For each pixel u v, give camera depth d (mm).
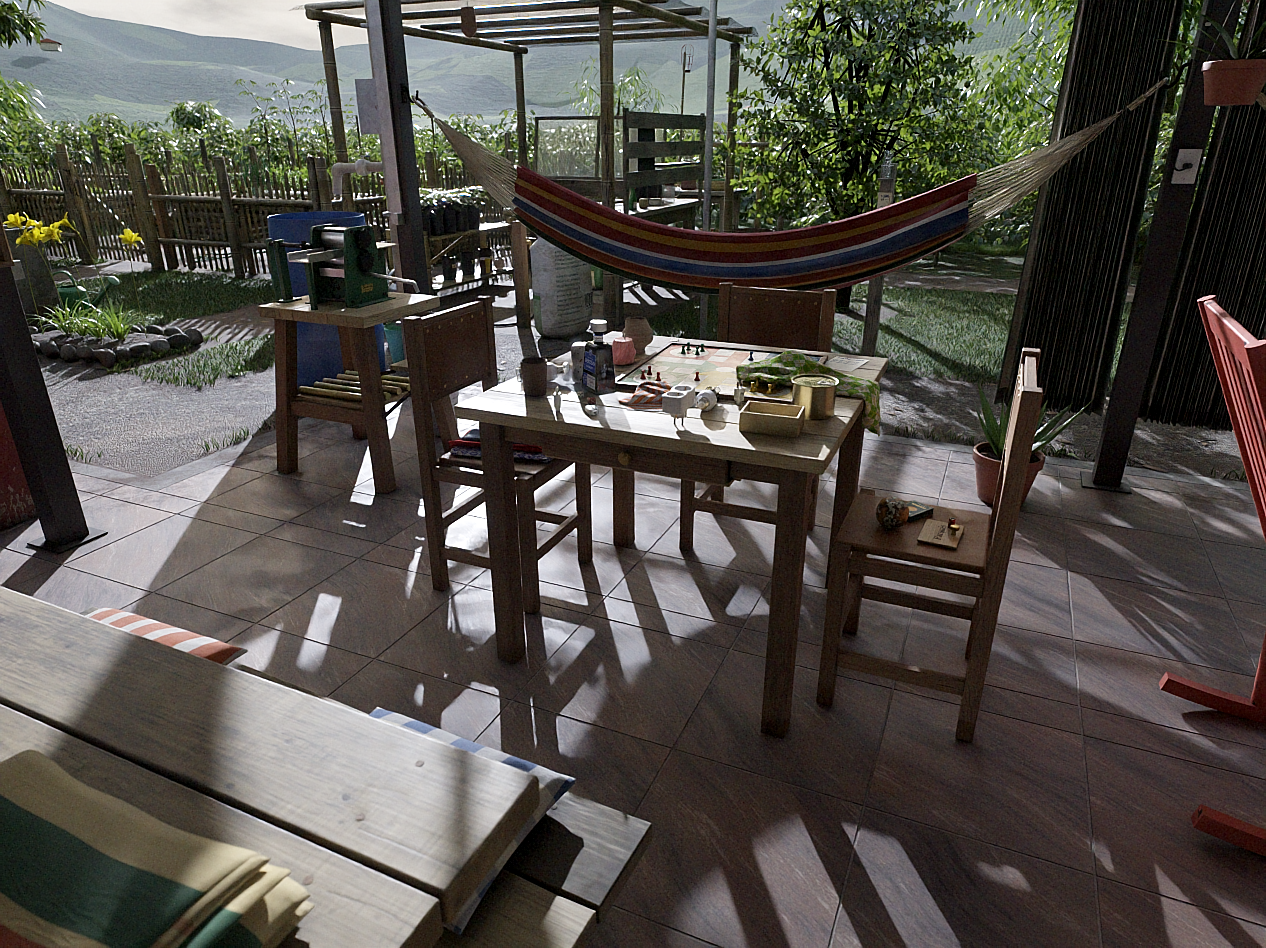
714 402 1917
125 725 876
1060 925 1517
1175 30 2948
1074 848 1681
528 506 2357
